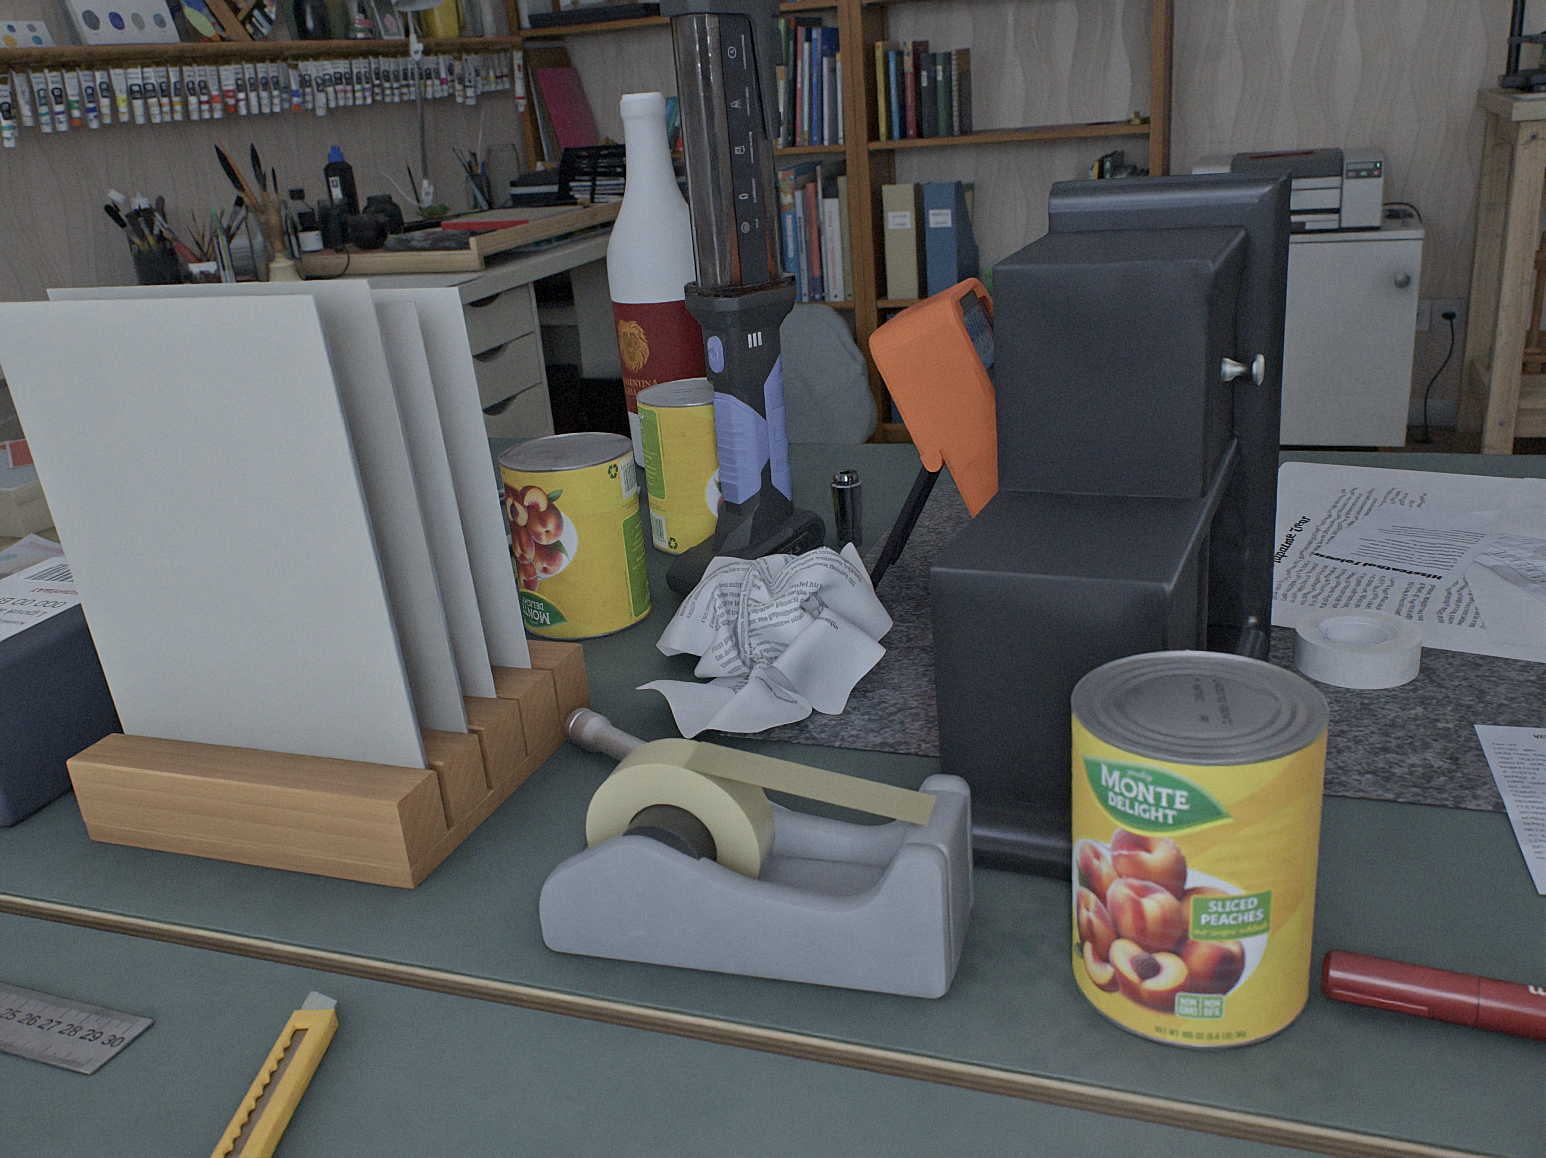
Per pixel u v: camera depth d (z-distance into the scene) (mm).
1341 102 3490
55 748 633
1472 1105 391
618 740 618
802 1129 403
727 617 698
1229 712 411
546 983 478
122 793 580
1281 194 593
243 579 543
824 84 3627
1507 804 532
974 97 3792
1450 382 3641
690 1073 429
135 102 2524
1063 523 540
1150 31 3581
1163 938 410
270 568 535
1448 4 3335
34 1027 475
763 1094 418
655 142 1009
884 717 647
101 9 2500
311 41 2979
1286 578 764
